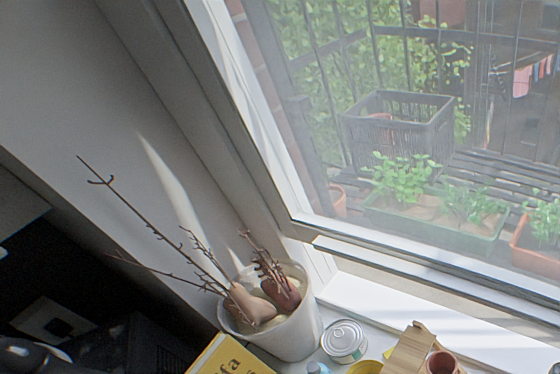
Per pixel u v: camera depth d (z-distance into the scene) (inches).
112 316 24.78
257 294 21.29
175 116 13.58
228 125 13.29
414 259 16.55
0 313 17.85
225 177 16.39
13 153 9.38
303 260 23.00
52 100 9.78
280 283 18.62
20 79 8.86
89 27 9.86
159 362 18.50
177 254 16.73
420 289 28.10
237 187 16.77
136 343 17.05
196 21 9.56
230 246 20.00
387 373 17.46
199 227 17.42
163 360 18.98
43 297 19.59
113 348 16.64
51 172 10.51
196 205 16.74
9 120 9.00
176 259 16.78
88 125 11.01
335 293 26.42
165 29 9.98
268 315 19.35
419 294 27.75
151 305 27.84
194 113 12.91
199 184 16.43
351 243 17.66
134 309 26.42
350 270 29.37
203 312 19.74
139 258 14.83
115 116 11.71
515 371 22.63
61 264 20.24
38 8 8.58
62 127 10.32
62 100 10.02
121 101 11.69
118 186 12.82
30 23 8.56
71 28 9.46
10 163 10.55
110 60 10.81
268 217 18.35
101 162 11.89
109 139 11.84
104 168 12.07
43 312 19.27
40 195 12.92
